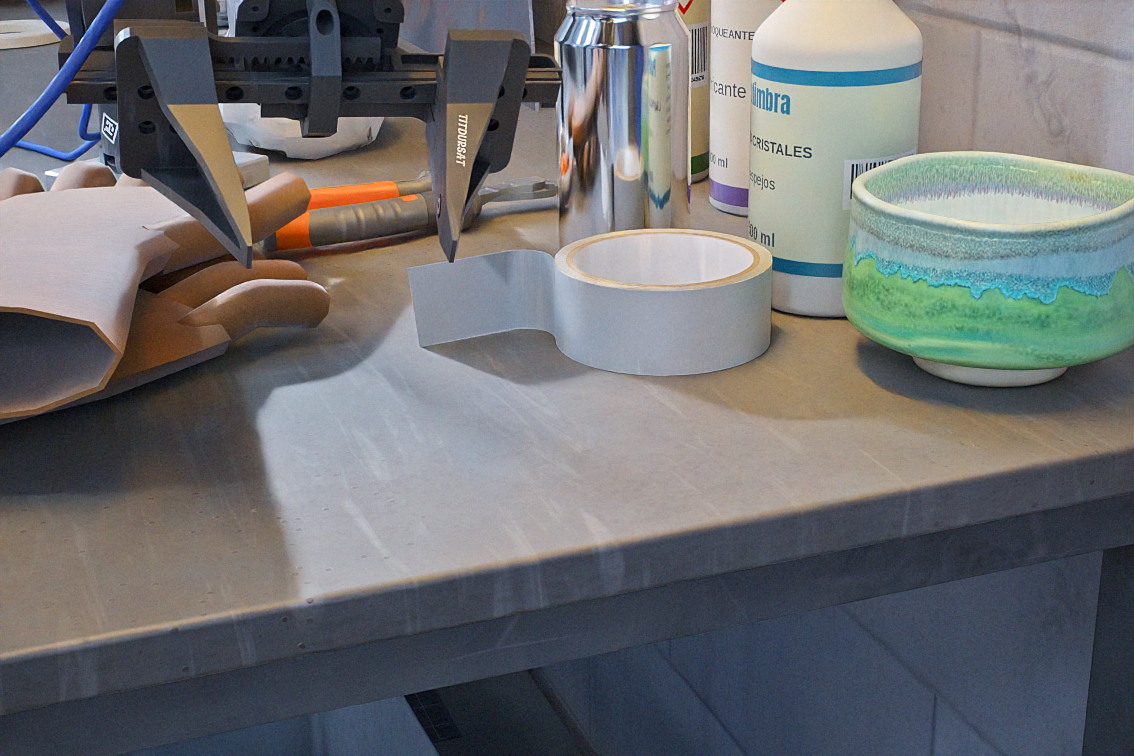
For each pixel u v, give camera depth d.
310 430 0.615
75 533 0.536
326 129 0.570
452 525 0.535
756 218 0.731
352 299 0.765
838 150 0.695
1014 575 0.894
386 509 0.548
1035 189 0.689
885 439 0.595
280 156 1.051
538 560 0.514
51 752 0.510
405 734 1.172
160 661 0.479
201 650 0.483
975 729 0.955
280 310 0.696
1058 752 0.878
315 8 0.550
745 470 0.572
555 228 0.875
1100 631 0.698
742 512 0.540
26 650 0.466
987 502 0.569
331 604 0.493
